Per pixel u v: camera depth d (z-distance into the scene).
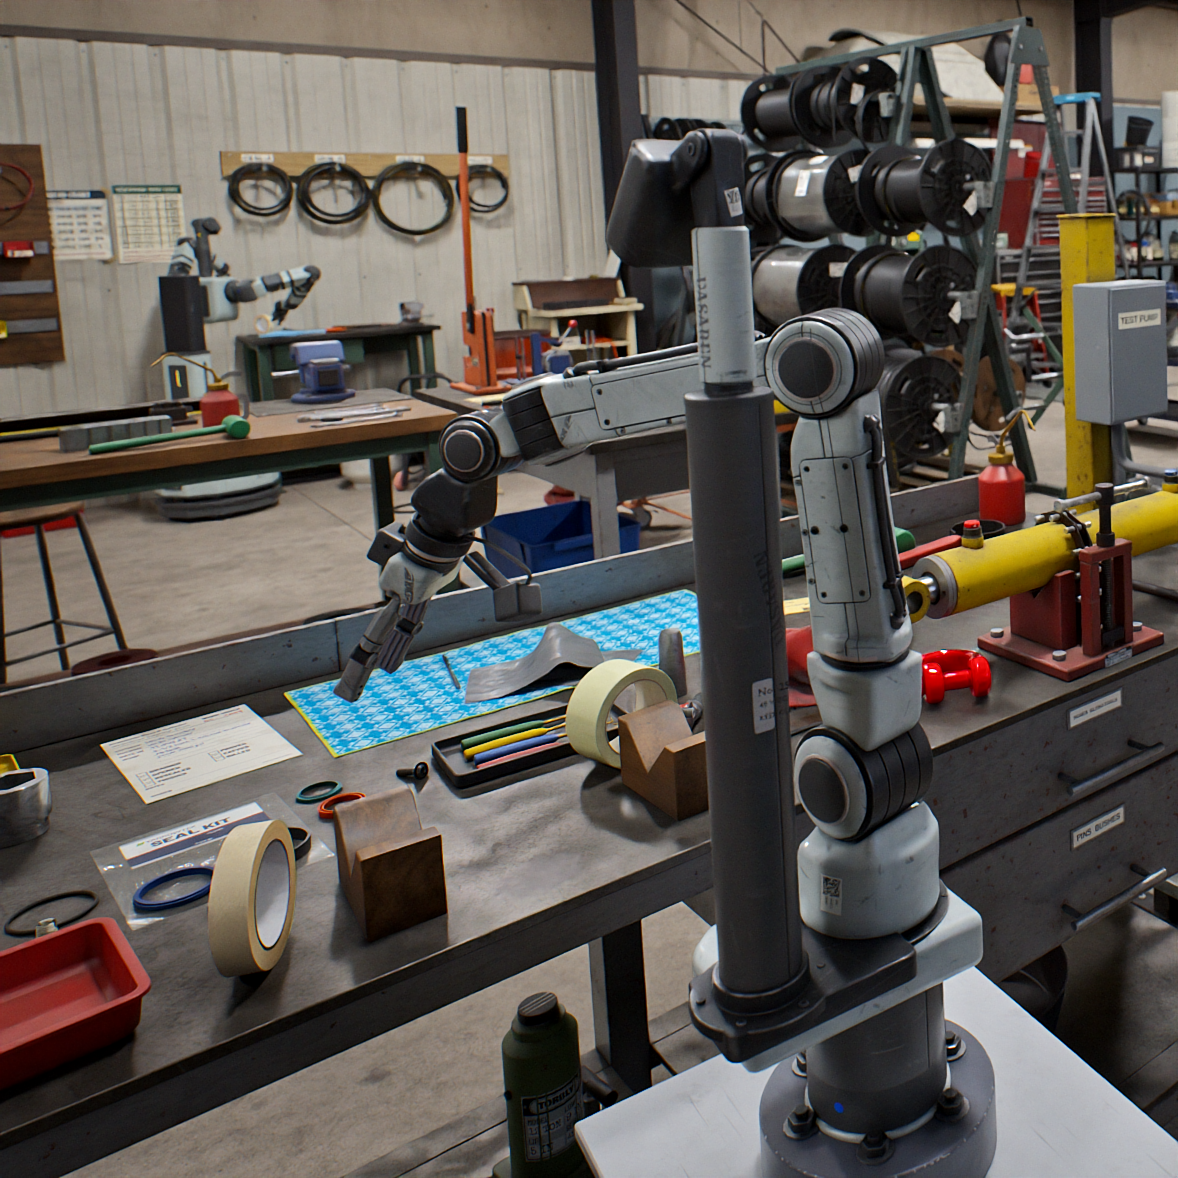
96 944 0.938
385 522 3.929
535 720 1.365
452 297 7.523
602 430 0.825
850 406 0.782
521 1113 1.492
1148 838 1.616
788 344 0.773
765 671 0.718
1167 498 1.687
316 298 7.010
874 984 0.767
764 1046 0.721
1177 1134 1.845
